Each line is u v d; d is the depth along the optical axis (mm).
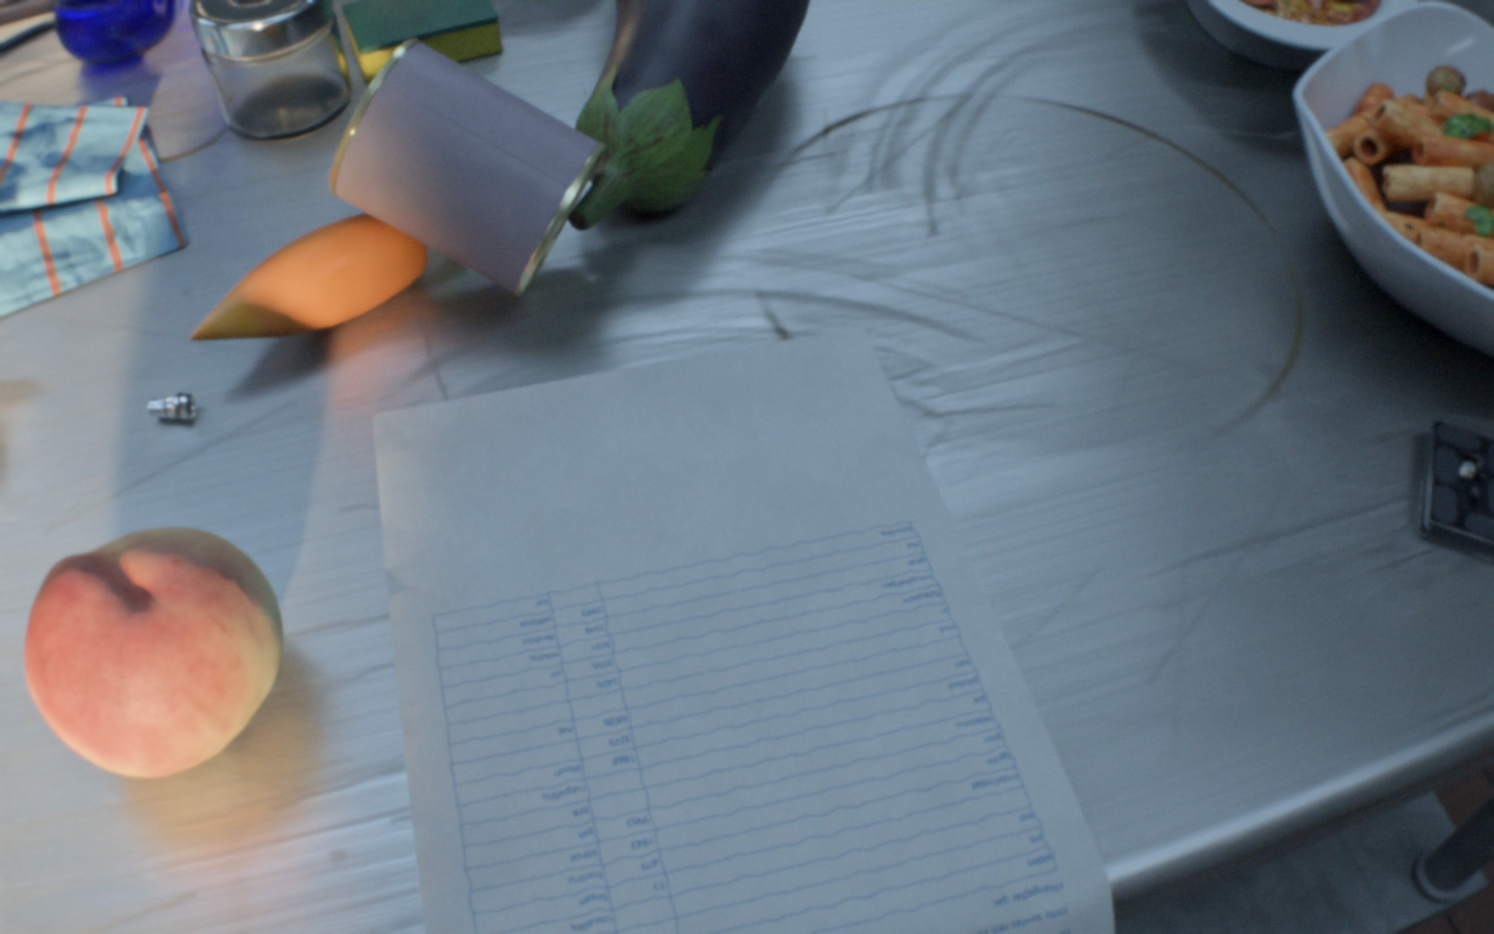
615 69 553
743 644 431
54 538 457
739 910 368
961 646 430
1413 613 439
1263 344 532
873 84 659
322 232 511
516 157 481
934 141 625
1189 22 715
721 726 410
